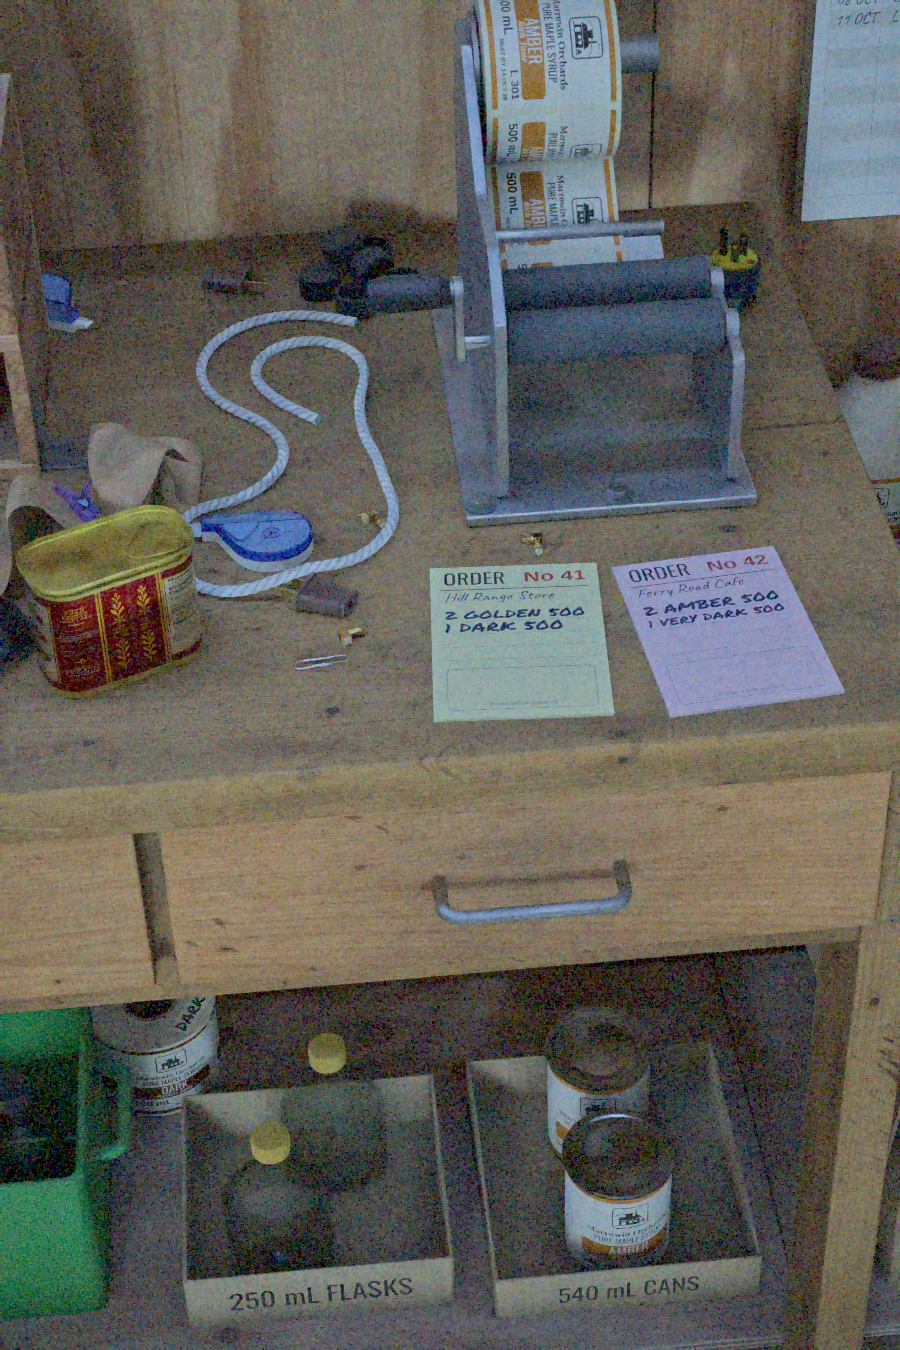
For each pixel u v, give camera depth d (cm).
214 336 173.8
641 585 148.6
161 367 170.7
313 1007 223.9
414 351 171.4
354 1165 208.5
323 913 144.9
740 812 142.8
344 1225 203.5
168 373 170.0
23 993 146.8
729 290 172.1
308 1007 223.9
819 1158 172.5
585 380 166.2
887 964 154.9
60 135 179.0
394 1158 209.0
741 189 187.1
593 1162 193.7
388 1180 207.1
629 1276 194.1
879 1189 169.3
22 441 158.0
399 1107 211.2
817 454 159.7
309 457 161.2
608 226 158.8
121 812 136.7
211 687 142.3
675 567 150.0
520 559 151.4
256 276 179.0
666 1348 194.0
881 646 143.5
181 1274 200.6
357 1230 203.0
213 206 183.8
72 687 140.9
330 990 240.9
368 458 160.9
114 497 150.9
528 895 145.5
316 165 182.5
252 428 164.1
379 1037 220.8
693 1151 208.7
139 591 139.0
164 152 180.7
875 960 154.5
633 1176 192.5
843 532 152.7
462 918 141.0
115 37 174.6
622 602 147.6
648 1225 194.3
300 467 160.2
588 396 164.5
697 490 155.4
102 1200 199.2
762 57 180.3
